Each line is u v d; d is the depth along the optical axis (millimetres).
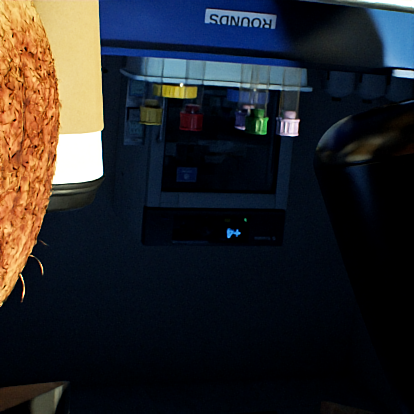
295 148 4493
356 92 4145
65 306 4311
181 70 873
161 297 4453
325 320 4771
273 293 4638
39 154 235
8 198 226
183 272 4459
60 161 355
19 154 227
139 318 4443
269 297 4637
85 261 4292
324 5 489
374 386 4577
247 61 476
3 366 4282
